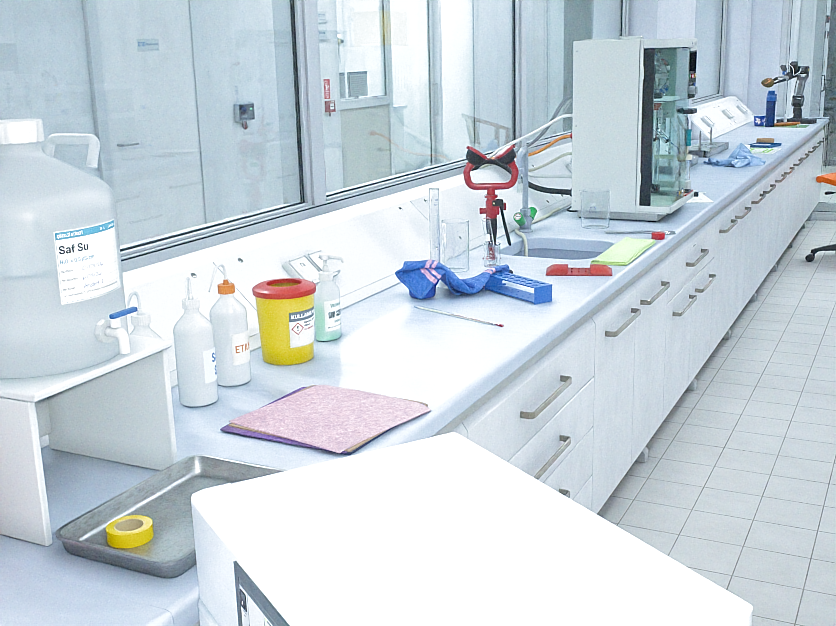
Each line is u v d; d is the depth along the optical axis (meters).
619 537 1.042
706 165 5.460
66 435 1.705
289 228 2.734
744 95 8.764
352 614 0.913
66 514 1.481
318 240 2.766
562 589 0.945
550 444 2.596
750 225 5.350
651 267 3.453
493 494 1.151
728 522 3.347
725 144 6.187
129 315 2.093
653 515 3.412
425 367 2.122
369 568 0.993
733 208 4.814
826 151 8.604
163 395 1.585
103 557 1.325
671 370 3.861
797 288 6.469
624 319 3.156
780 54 8.715
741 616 0.895
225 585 1.085
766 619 2.779
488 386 2.076
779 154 5.923
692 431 4.139
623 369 3.201
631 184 3.753
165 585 1.275
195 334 1.881
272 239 2.630
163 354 1.566
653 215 3.766
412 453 1.273
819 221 8.826
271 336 2.147
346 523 1.089
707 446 3.981
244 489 1.181
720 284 4.675
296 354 2.159
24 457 1.360
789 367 4.914
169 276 2.262
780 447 3.952
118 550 1.305
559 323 2.462
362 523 1.088
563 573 0.974
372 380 2.048
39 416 1.693
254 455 1.681
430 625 0.892
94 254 1.404
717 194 4.415
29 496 1.374
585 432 2.876
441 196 3.470
